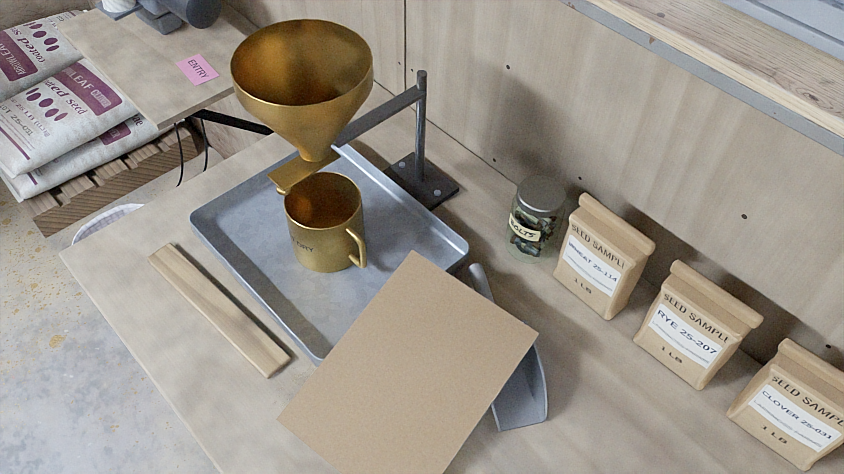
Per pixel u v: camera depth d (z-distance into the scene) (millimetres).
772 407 829
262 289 1021
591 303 1003
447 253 1070
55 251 2174
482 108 1132
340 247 1000
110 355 1945
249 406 906
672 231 956
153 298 1011
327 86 888
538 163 1099
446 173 1183
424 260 955
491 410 909
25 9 2532
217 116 1562
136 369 1919
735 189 835
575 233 948
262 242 1077
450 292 932
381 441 853
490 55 1043
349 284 1029
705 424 902
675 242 963
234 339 957
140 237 1083
